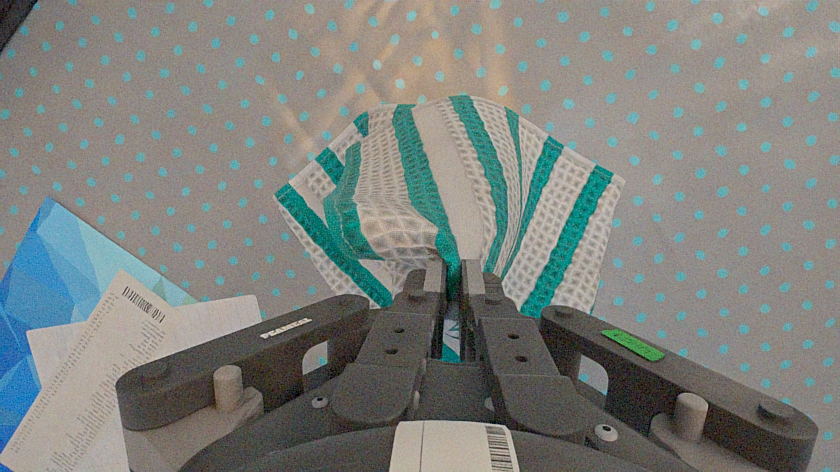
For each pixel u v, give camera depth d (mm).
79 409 396
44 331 389
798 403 351
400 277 211
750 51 316
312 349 374
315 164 345
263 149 350
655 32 319
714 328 347
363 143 308
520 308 301
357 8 331
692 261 341
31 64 356
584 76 326
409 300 123
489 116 292
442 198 209
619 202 337
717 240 337
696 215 335
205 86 348
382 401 67
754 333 345
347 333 116
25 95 359
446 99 301
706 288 343
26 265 380
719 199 332
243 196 359
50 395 396
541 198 327
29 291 384
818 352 344
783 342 345
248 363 93
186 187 361
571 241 322
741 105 321
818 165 322
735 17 314
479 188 219
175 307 376
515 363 84
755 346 347
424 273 160
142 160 359
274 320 109
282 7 335
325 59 339
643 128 329
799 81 316
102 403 393
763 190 328
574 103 328
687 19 316
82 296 381
